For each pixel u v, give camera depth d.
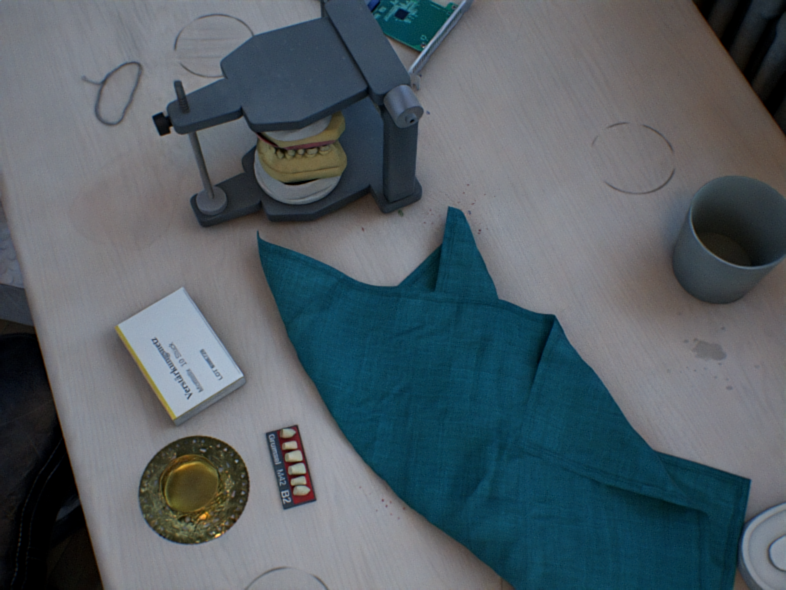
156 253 0.797
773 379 0.758
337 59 0.709
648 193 0.830
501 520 0.682
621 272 0.796
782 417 0.744
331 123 0.727
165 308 0.757
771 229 0.764
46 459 0.982
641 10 0.918
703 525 0.702
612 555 0.677
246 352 0.760
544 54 0.893
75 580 1.458
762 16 0.973
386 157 0.748
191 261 0.794
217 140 0.846
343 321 0.768
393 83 0.698
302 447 0.726
